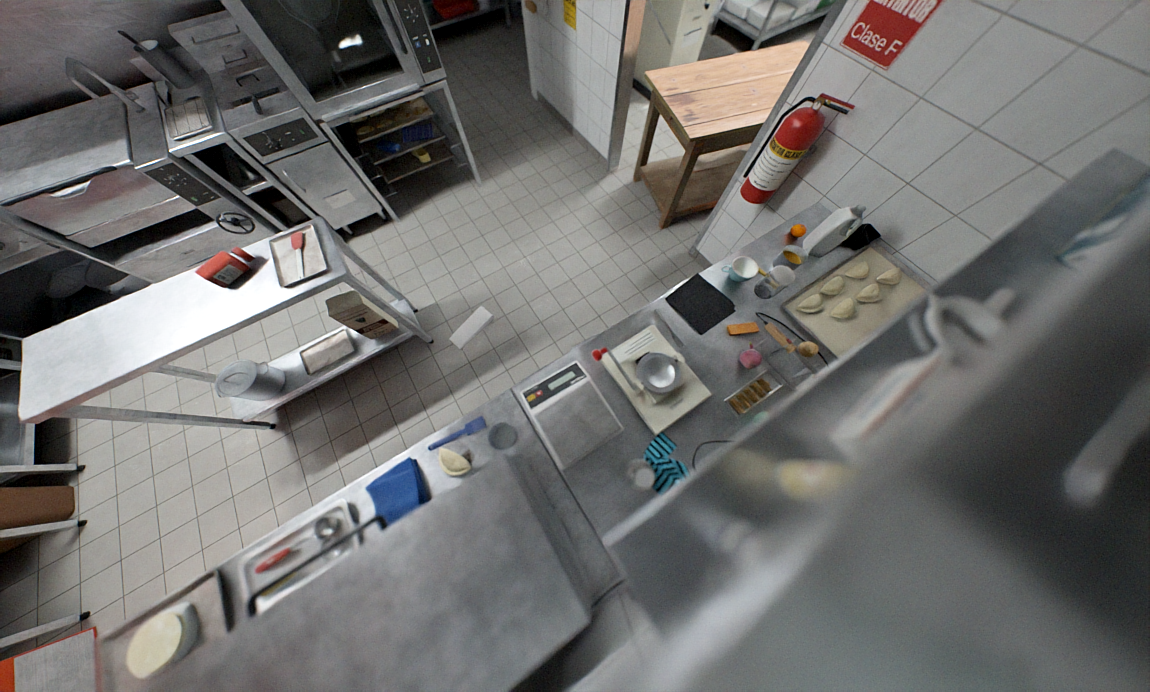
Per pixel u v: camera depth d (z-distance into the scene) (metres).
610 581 0.831
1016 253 0.614
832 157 1.248
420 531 0.639
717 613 0.149
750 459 0.467
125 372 1.064
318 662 0.560
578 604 0.592
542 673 0.707
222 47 1.670
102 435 1.826
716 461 0.466
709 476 0.458
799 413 0.494
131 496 1.699
